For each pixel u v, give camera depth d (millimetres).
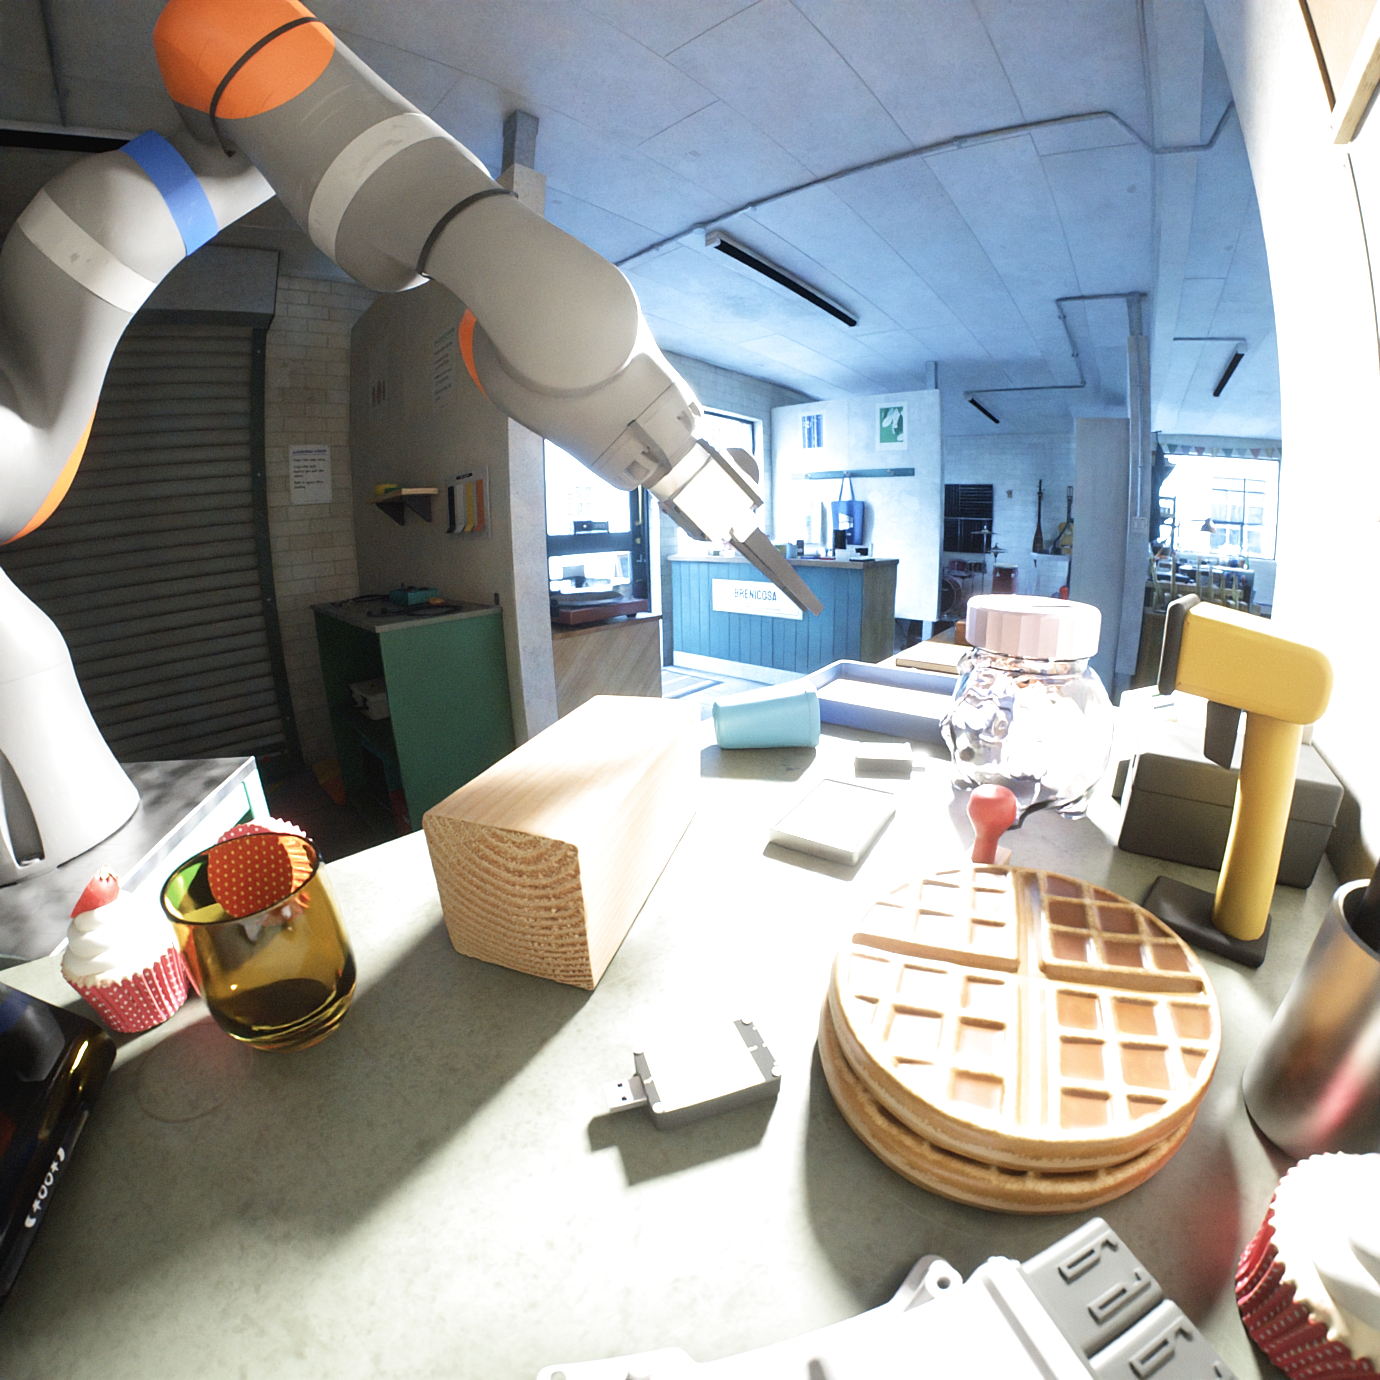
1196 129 898
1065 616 353
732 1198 146
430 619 1484
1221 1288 73
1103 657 2931
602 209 2009
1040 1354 60
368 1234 116
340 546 2594
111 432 1606
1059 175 1500
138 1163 108
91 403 323
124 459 1673
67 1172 90
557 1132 171
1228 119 910
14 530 296
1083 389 4437
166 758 1964
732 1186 151
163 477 1827
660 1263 122
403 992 237
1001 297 2747
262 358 2046
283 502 2331
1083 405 5033
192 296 1598
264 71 208
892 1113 157
